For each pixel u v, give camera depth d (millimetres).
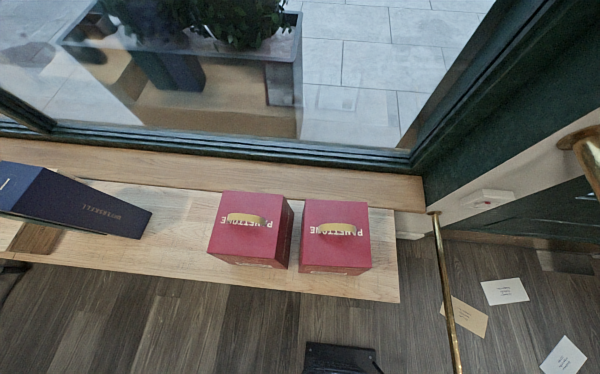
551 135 349
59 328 959
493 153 457
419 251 1108
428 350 935
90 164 761
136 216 627
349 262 440
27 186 385
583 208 602
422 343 946
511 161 426
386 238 661
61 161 765
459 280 1052
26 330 956
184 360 915
